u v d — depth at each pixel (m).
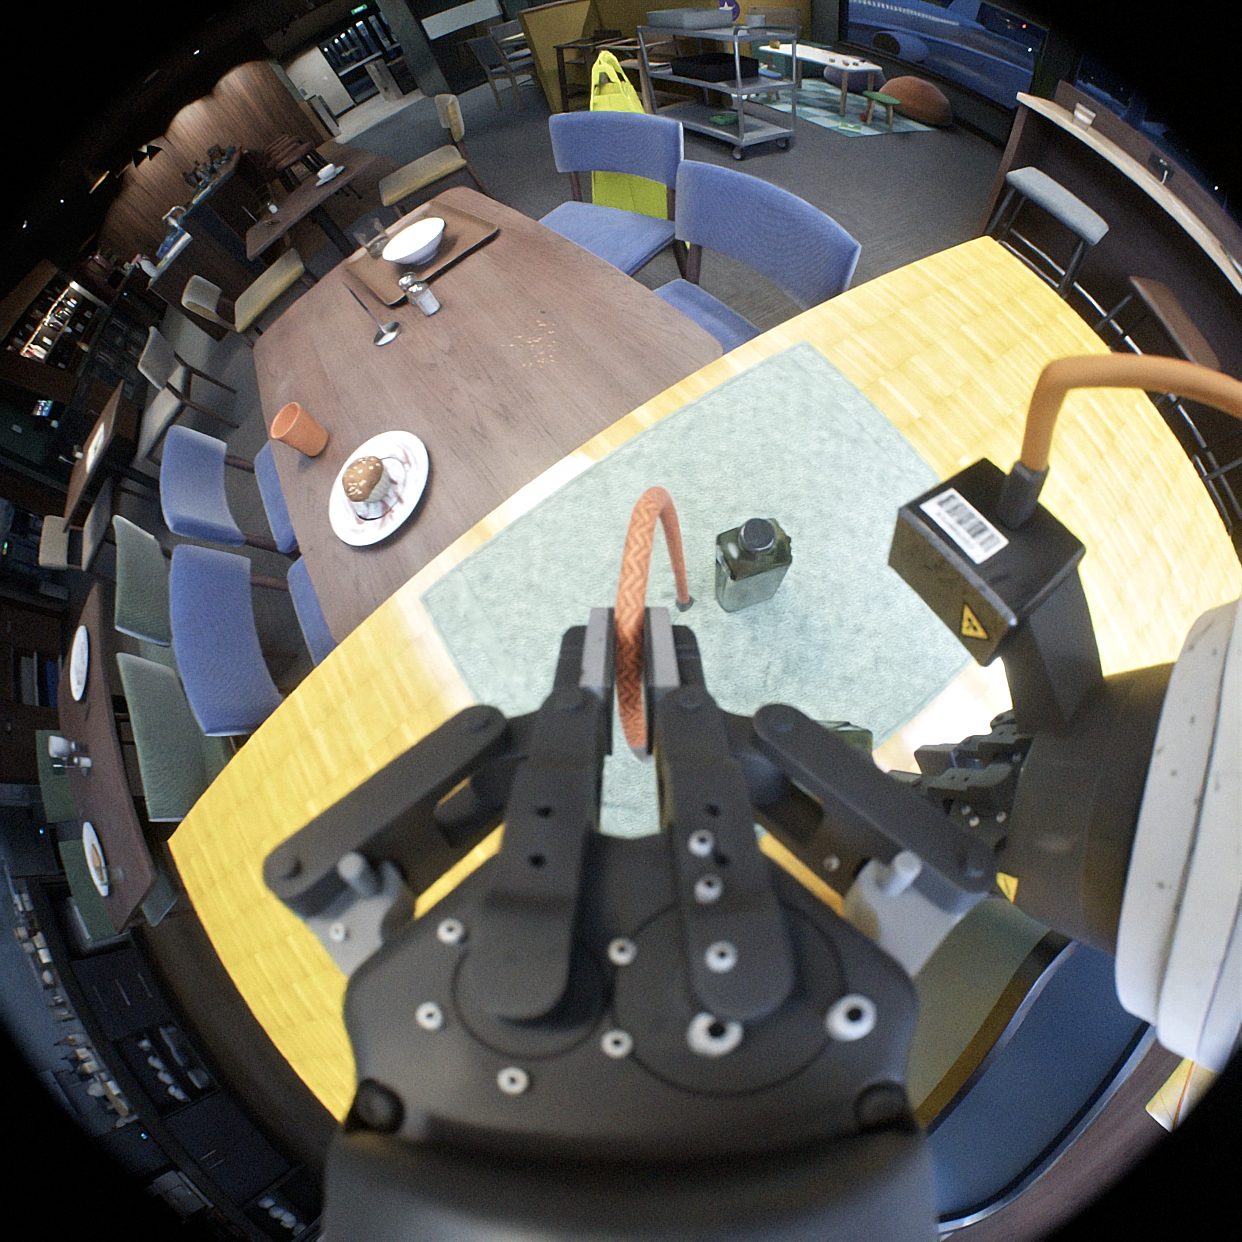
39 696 1.902
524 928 0.050
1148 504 0.370
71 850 0.814
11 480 1.097
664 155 0.841
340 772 0.492
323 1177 1.040
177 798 0.722
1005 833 0.097
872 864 0.070
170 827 1.059
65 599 2.272
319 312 0.858
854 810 0.073
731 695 0.434
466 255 0.788
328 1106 0.405
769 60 1.531
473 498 0.658
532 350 0.694
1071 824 0.065
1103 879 0.051
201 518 0.839
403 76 3.027
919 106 1.473
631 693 0.138
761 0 1.192
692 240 0.869
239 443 1.871
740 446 0.473
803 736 0.089
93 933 0.690
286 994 0.454
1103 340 1.162
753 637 0.439
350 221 2.220
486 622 0.485
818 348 0.485
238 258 1.831
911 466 0.440
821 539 0.444
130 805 0.751
